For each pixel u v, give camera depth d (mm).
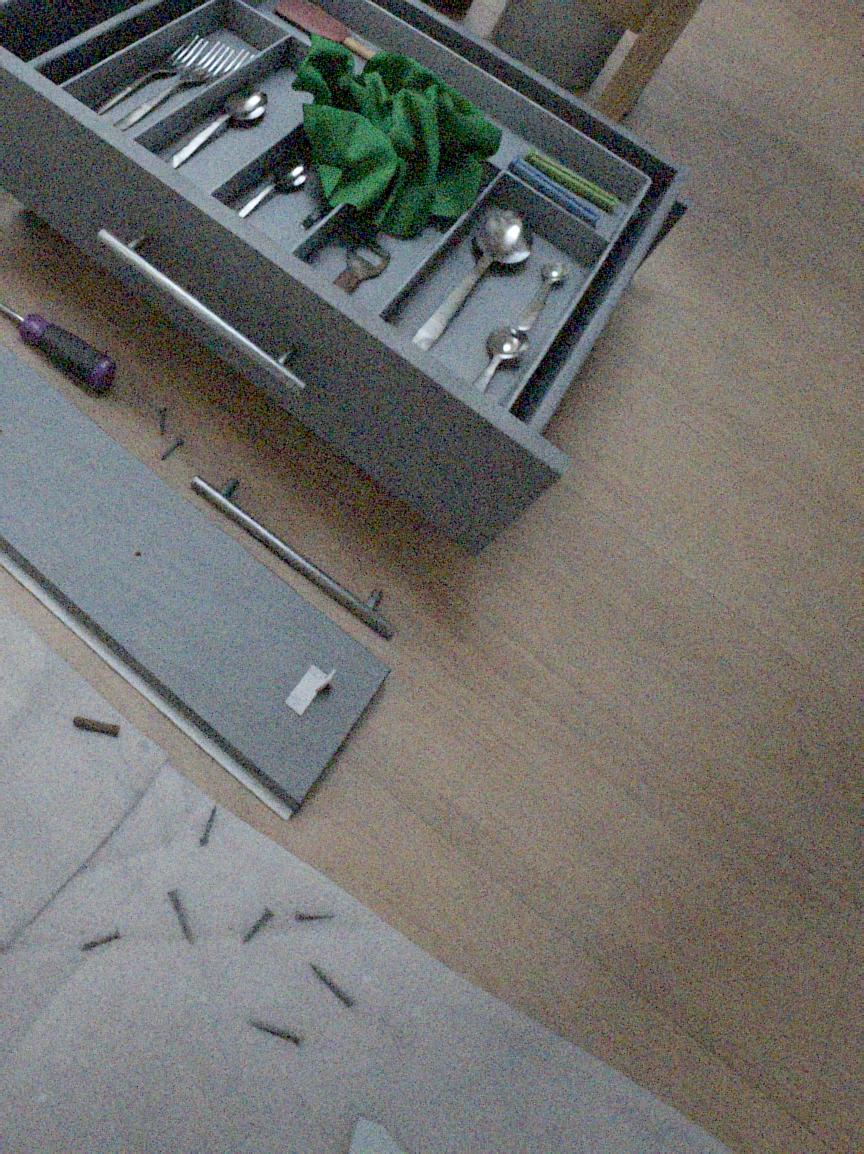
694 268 1200
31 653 725
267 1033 587
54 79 913
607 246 906
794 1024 629
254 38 1065
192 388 930
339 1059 582
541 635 822
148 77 1000
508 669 796
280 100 1018
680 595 873
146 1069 561
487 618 824
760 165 1399
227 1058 573
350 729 716
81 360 890
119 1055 564
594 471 953
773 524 949
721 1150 562
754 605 879
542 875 685
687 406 1037
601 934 660
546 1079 587
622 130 1004
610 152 999
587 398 1016
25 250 1004
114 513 801
